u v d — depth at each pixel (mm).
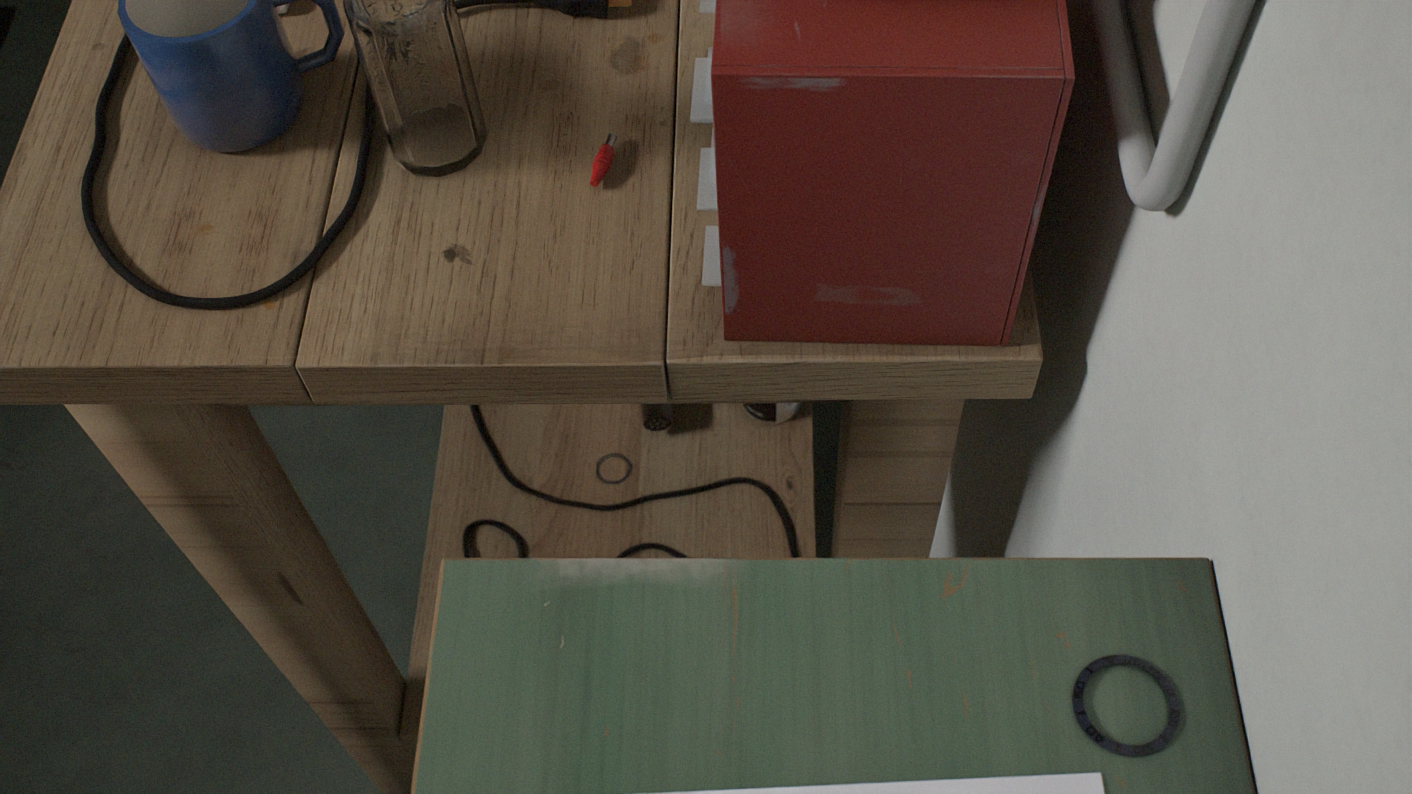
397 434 1782
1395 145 380
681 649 525
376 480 1746
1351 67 408
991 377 747
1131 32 652
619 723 511
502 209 803
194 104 794
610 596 538
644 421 1500
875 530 964
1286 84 459
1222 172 524
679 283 769
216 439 912
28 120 856
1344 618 416
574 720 512
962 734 503
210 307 768
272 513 1016
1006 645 521
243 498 959
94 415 853
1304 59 444
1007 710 507
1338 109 418
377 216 804
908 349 739
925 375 747
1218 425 530
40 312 775
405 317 764
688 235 787
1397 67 378
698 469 1507
